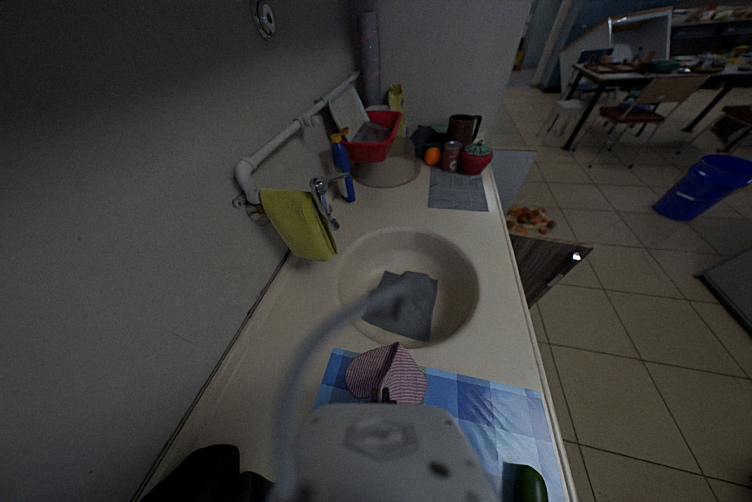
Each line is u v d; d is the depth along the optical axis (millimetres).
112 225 280
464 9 841
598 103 3688
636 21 3023
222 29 390
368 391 417
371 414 136
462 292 674
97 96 255
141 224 309
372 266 814
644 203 1980
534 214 1861
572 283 1508
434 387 432
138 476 341
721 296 1338
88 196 257
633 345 1226
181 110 342
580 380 1136
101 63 255
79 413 270
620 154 2563
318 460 96
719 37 3592
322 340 56
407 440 110
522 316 513
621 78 2122
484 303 542
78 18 236
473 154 859
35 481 243
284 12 536
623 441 974
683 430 982
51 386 246
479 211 773
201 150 378
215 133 400
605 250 1670
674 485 879
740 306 1242
